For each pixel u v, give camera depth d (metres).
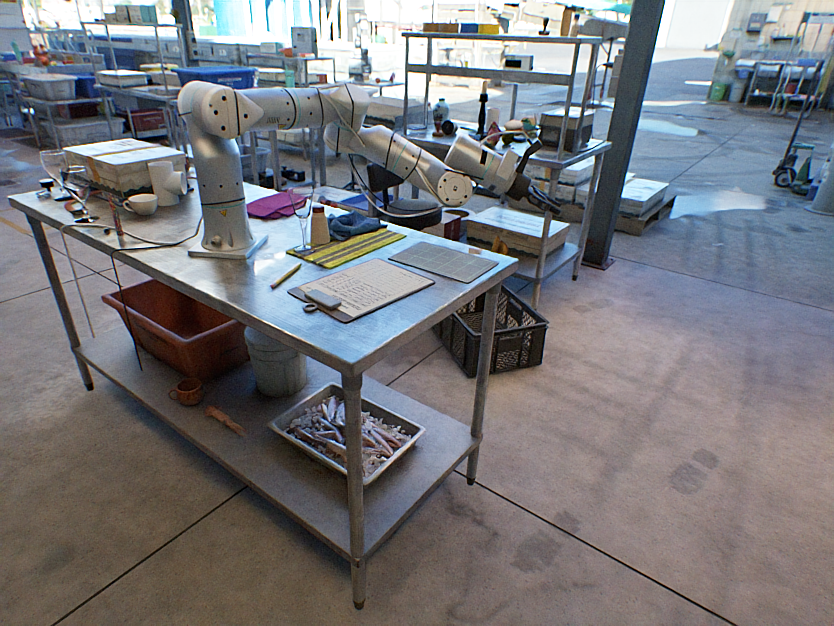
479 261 1.519
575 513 1.864
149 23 4.348
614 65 3.275
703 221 4.725
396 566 1.669
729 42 12.313
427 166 1.613
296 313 1.235
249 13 12.682
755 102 12.430
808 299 3.387
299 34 4.198
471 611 1.546
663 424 2.293
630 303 3.294
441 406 2.373
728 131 8.920
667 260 3.916
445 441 1.829
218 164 1.414
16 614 1.512
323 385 2.098
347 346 1.114
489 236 3.422
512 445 2.161
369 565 1.671
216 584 1.605
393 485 1.651
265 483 1.648
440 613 1.539
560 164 2.664
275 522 1.807
